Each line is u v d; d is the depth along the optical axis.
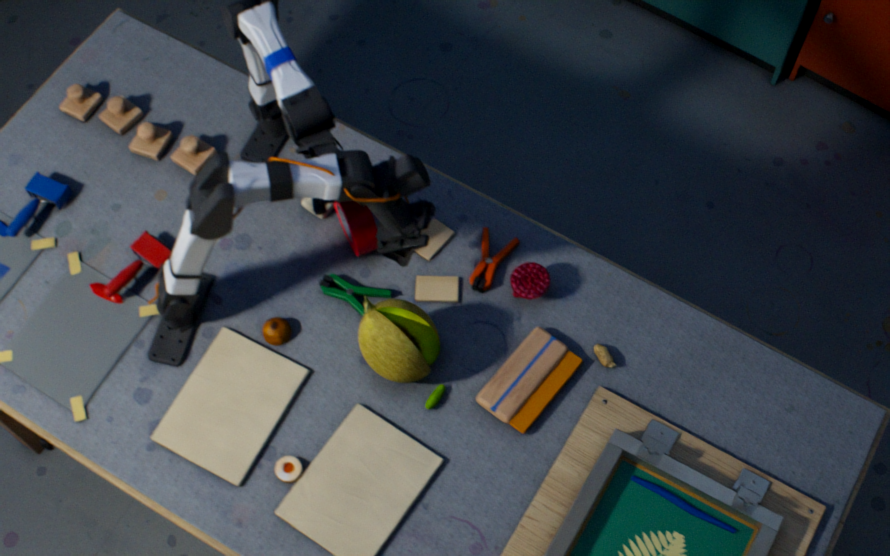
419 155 3.139
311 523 1.784
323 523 1.788
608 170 3.246
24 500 2.505
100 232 1.923
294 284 1.964
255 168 1.583
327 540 1.778
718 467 1.974
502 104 3.270
